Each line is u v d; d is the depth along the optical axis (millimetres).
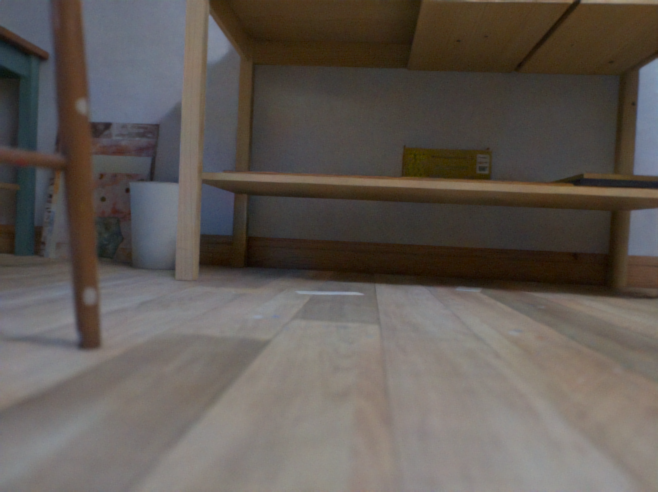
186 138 1462
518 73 2068
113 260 2076
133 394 471
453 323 955
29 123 2126
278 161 2146
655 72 2030
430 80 2093
